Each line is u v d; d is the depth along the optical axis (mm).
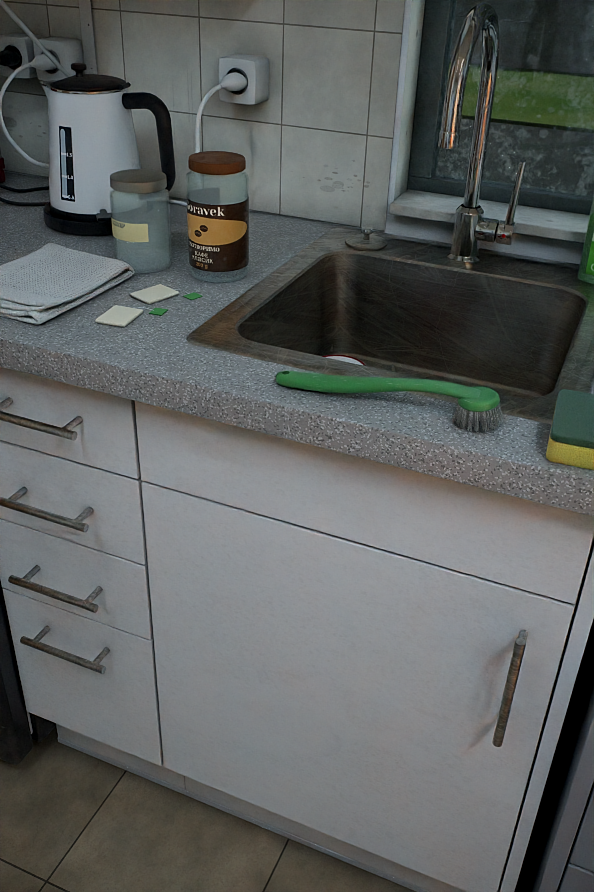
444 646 1029
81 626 1306
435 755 1127
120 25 1433
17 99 1584
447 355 1340
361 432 880
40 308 1054
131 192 1165
